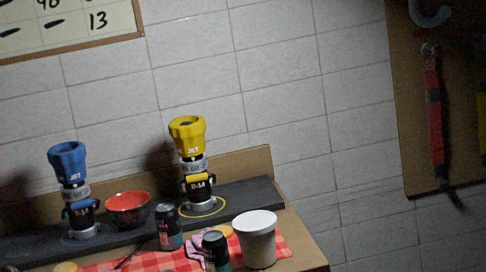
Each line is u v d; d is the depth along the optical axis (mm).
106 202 2529
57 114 2562
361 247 2865
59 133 2579
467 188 2876
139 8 2504
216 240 2199
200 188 2524
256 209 2521
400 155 2793
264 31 2607
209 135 2664
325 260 2254
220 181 2690
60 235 2549
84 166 2467
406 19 2656
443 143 2744
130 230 2508
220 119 2657
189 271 2303
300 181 2761
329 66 2674
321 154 2749
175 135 2472
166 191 2667
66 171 2432
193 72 2602
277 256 2303
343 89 2703
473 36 2672
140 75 2575
